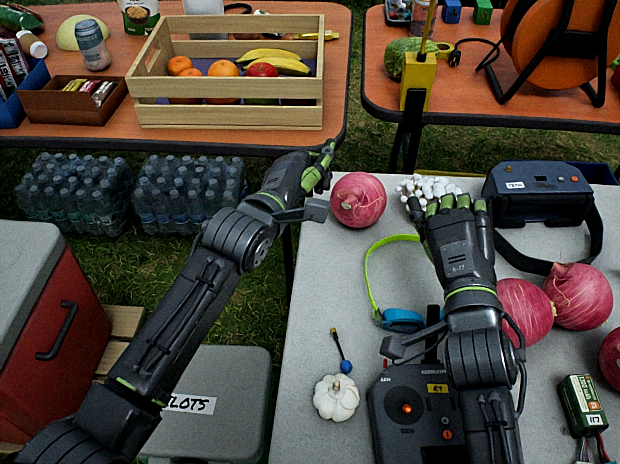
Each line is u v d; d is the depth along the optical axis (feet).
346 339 2.250
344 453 1.907
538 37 3.206
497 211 2.602
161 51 3.660
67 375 3.247
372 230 2.719
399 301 2.392
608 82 3.821
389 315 2.210
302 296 2.416
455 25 4.479
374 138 7.273
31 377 2.819
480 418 1.476
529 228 2.722
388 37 4.311
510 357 1.534
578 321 2.104
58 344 2.913
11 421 2.772
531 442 1.921
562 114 3.490
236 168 5.786
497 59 4.039
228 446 3.307
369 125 7.500
